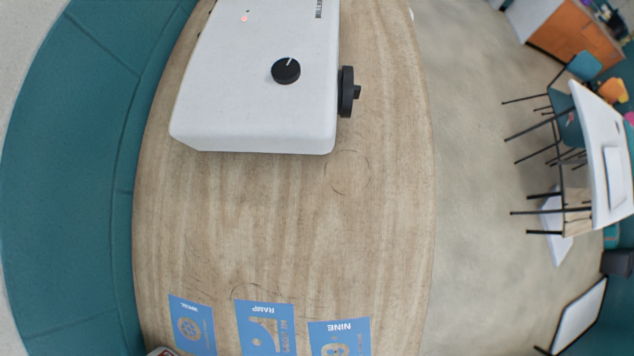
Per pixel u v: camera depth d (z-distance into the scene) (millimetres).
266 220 306
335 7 267
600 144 449
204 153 327
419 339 264
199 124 230
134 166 321
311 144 251
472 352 932
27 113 84
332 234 302
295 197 312
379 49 361
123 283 256
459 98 1277
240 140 244
